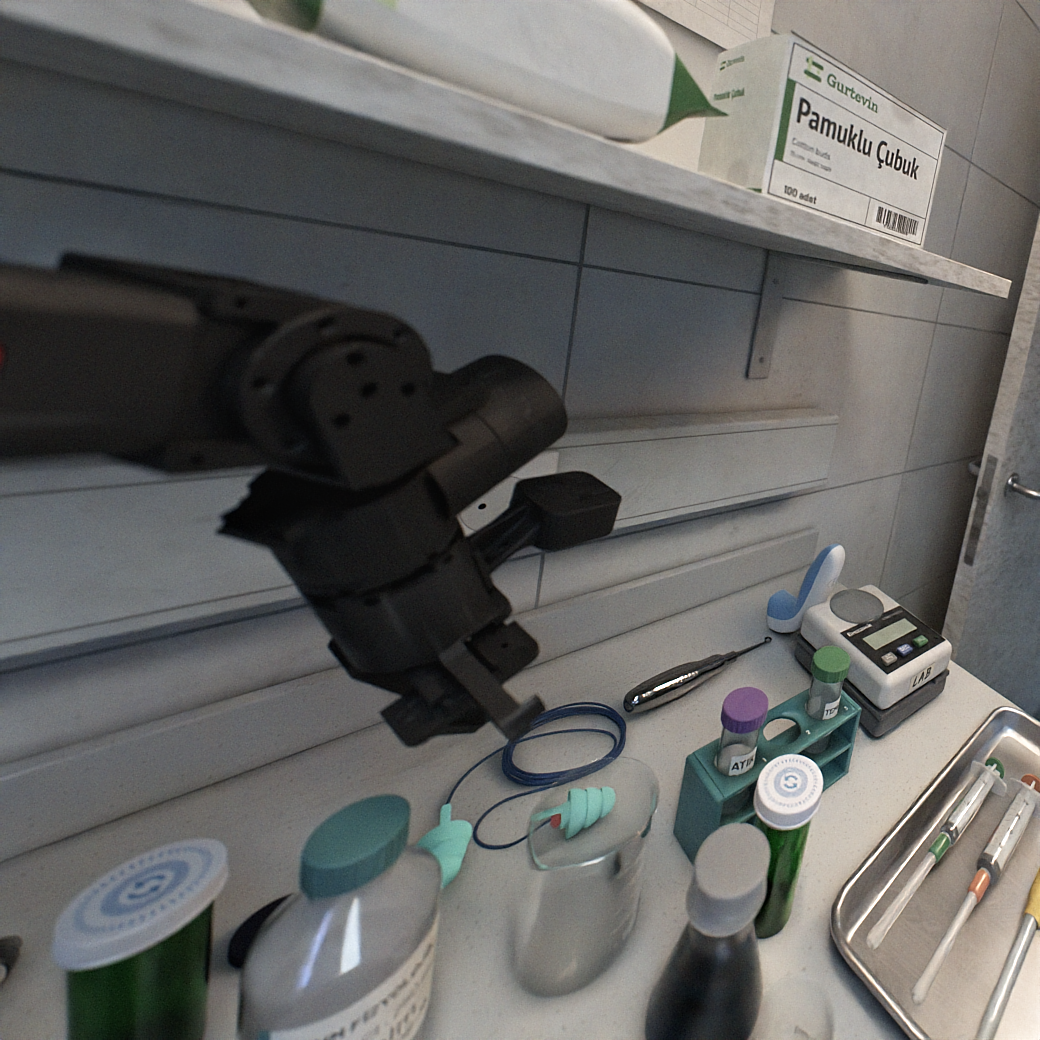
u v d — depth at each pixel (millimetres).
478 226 440
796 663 630
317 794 393
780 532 802
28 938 296
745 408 697
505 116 226
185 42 163
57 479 289
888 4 723
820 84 368
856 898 391
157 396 155
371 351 196
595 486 344
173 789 370
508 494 453
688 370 620
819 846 432
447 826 365
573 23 247
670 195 288
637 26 269
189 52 164
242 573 350
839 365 816
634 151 268
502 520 297
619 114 272
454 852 357
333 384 187
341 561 220
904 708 564
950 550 1266
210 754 380
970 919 403
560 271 494
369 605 236
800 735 451
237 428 174
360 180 382
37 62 257
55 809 333
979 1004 354
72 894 316
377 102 196
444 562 259
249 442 176
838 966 359
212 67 167
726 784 395
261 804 380
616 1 260
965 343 1093
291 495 222
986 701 635
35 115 285
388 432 209
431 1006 303
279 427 181
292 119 268
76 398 141
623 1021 313
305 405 182
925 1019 341
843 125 390
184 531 327
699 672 557
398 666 257
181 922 249
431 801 405
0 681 317
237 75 171
